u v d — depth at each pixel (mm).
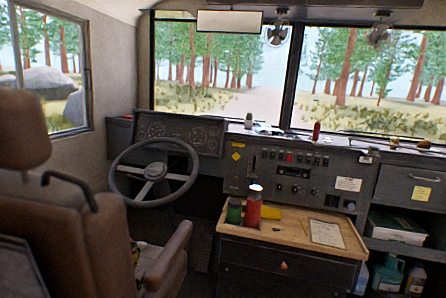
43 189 500
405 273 1687
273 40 1465
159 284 699
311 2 1299
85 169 1478
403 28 1503
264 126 1677
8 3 980
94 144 1528
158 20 1807
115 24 1578
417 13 1448
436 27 1467
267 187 1472
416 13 1449
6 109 411
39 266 518
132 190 2009
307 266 1206
